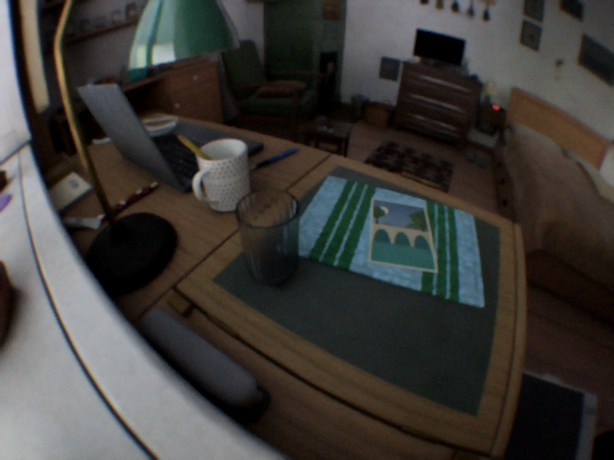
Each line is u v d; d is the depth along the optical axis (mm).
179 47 224
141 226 346
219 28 243
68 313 123
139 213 374
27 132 405
